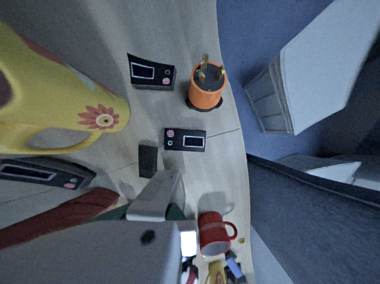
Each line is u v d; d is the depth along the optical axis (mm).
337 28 427
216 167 212
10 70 63
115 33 124
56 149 101
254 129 959
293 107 512
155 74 123
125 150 176
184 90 158
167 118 170
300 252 181
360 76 921
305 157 986
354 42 455
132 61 115
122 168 186
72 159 166
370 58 860
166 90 154
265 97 639
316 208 126
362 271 124
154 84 128
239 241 321
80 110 84
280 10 683
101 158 173
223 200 243
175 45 132
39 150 94
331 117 1031
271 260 706
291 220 176
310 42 423
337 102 539
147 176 187
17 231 120
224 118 183
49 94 71
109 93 109
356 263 124
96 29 122
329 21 415
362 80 937
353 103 1006
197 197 230
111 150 171
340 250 129
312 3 707
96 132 128
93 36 123
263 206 277
